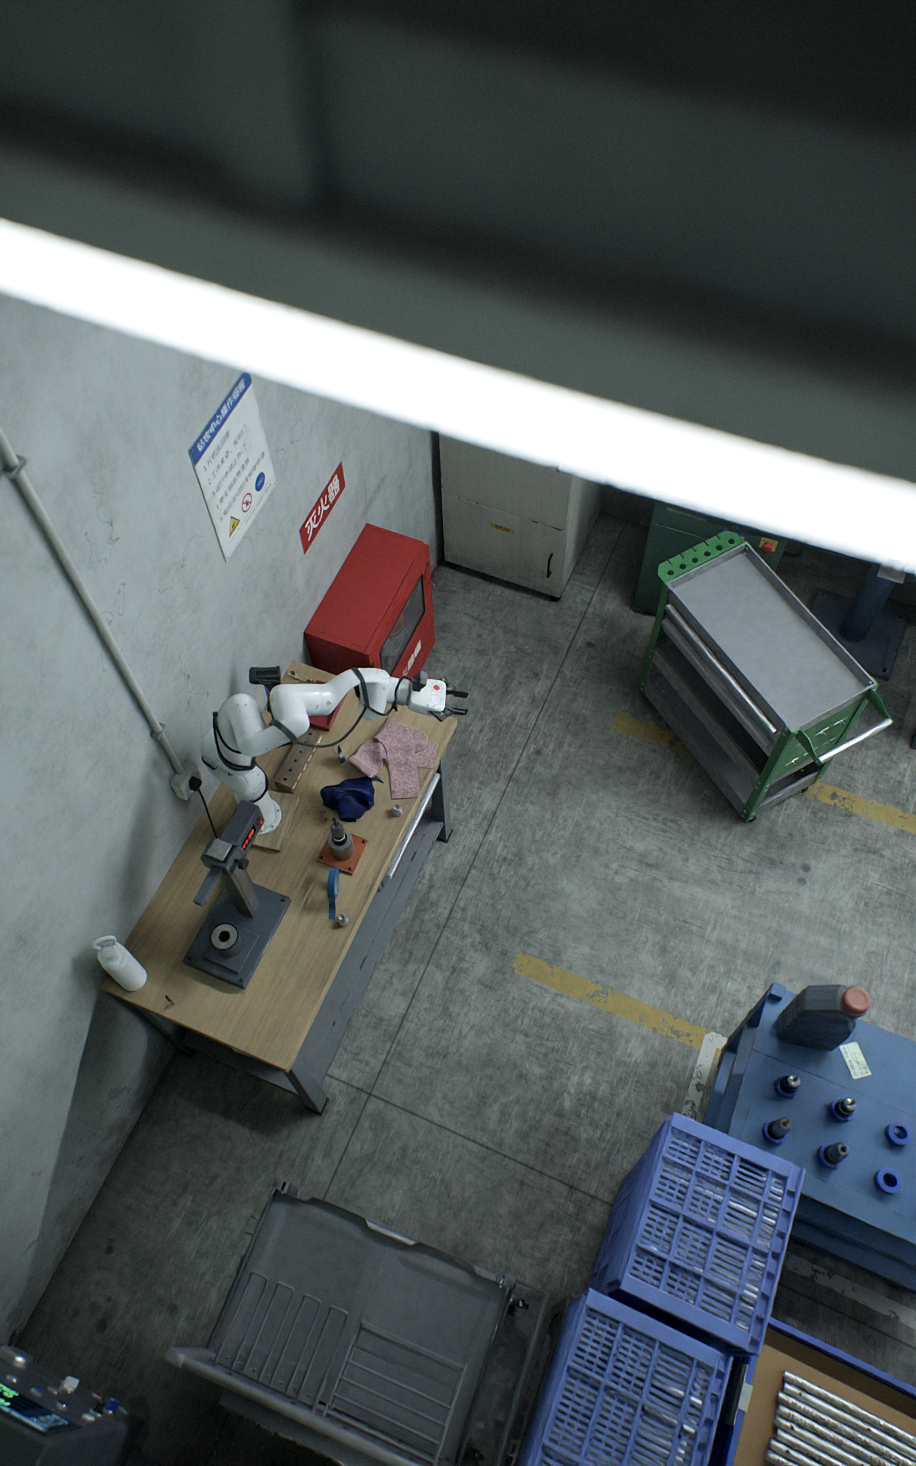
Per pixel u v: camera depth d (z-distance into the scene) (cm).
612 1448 252.9
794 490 33.3
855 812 431.0
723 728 404.4
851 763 441.0
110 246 35.6
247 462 292.6
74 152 34.1
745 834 428.0
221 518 289.4
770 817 431.0
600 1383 257.0
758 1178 259.0
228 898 327.2
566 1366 243.2
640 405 31.9
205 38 29.3
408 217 31.9
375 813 342.0
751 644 383.0
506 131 28.5
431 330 32.8
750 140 26.2
